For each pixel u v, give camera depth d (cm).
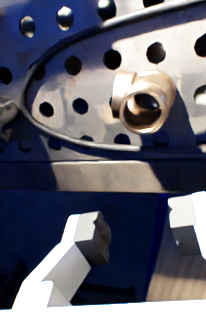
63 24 33.4
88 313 7.1
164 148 25.8
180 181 27.5
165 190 28.5
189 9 20.8
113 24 22.2
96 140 28.3
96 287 167.6
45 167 31.8
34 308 8.7
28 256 177.1
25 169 32.8
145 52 23.1
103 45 23.8
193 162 26.2
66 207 148.1
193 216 9.3
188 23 21.2
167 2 20.5
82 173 30.6
